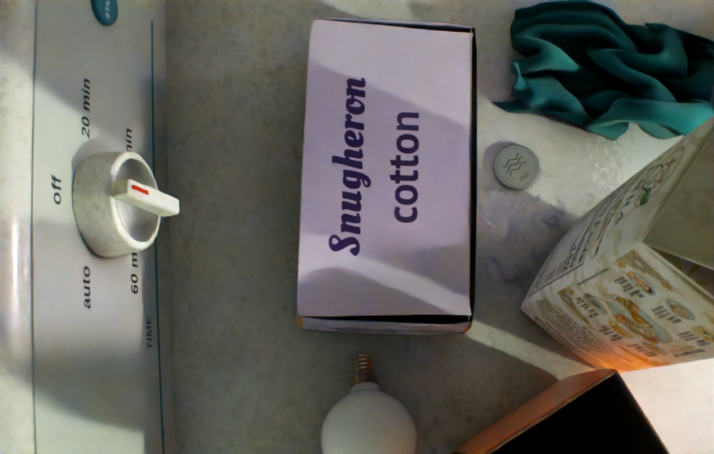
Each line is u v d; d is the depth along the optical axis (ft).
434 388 1.767
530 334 1.794
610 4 1.943
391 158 1.655
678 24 1.939
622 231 1.217
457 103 1.679
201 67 1.883
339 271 1.610
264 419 1.744
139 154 1.729
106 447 1.496
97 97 1.611
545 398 1.596
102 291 1.552
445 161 1.657
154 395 1.667
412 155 1.657
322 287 1.604
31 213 1.396
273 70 1.887
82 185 1.499
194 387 1.752
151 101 1.798
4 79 1.395
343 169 1.648
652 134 1.821
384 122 1.668
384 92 1.680
